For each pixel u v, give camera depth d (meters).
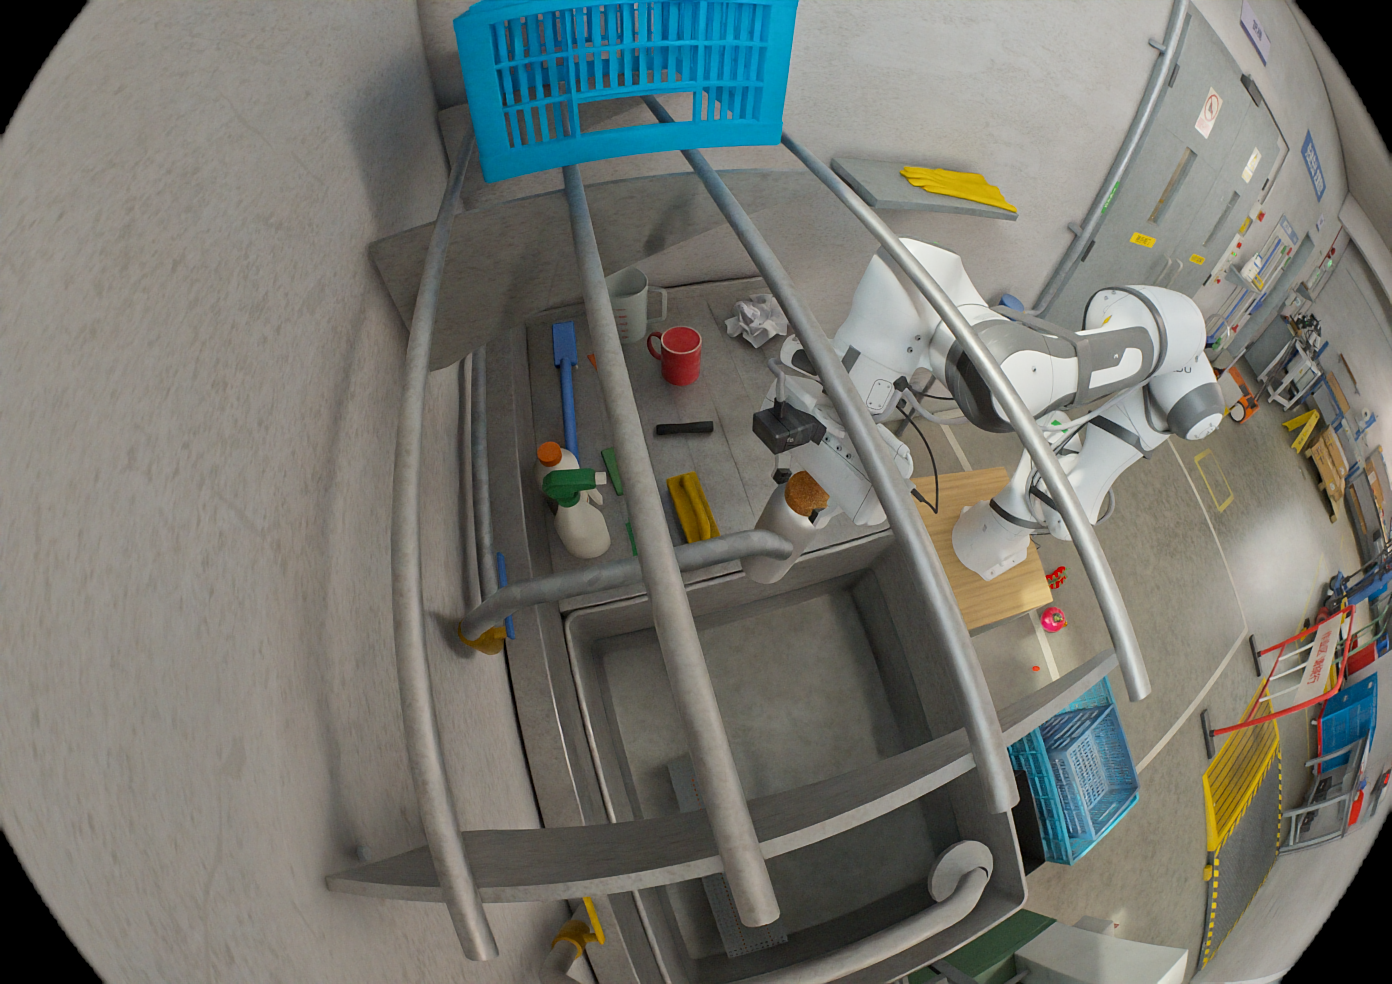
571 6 0.241
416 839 0.231
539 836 0.255
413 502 0.216
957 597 0.940
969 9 0.528
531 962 0.273
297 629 0.199
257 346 0.195
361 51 0.272
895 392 0.434
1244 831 0.757
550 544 0.830
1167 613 1.577
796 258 1.140
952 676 0.187
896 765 0.216
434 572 0.434
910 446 1.985
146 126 0.060
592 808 0.549
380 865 0.166
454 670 0.414
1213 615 1.542
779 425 0.451
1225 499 1.932
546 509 0.862
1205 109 0.519
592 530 0.735
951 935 0.509
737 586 0.859
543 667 0.579
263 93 0.148
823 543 0.846
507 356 0.828
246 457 0.182
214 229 0.141
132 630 0.082
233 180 0.147
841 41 0.627
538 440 0.932
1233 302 1.786
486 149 0.336
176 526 0.121
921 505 1.046
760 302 1.108
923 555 0.208
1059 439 0.651
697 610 0.943
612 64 0.306
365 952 0.119
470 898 0.130
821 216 1.032
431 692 0.178
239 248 0.168
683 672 0.182
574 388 0.996
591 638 0.930
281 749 0.150
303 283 0.247
